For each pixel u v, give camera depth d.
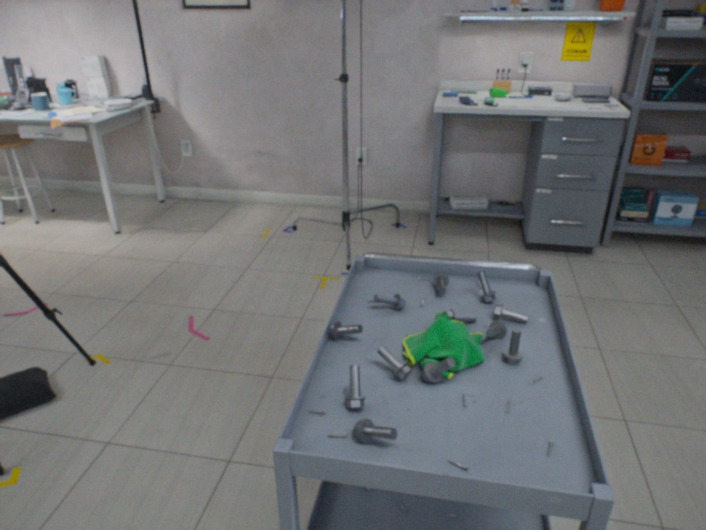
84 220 3.784
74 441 1.942
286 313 2.690
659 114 3.288
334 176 3.861
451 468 0.769
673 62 2.903
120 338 2.508
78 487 1.763
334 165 3.824
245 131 3.837
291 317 2.661
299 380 2.235
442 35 3.321
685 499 1.708
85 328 2.584
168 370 2.297
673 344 2.440
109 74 3.841
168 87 3.801
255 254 3.287
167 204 4.054
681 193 3.251
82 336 2.525
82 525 1.639
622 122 2.847
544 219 3.156
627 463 1.837
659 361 2.331
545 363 0.981
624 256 3.231
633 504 1.693
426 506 1.096
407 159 3.706
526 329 1.078
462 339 0.966
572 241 3.183
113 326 2.598
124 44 3.724
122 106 3.425
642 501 1.702
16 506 1.701
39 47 3.851
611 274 3.032
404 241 3.440
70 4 3.672
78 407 2.098
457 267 1.270
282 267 3.132
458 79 3.416
